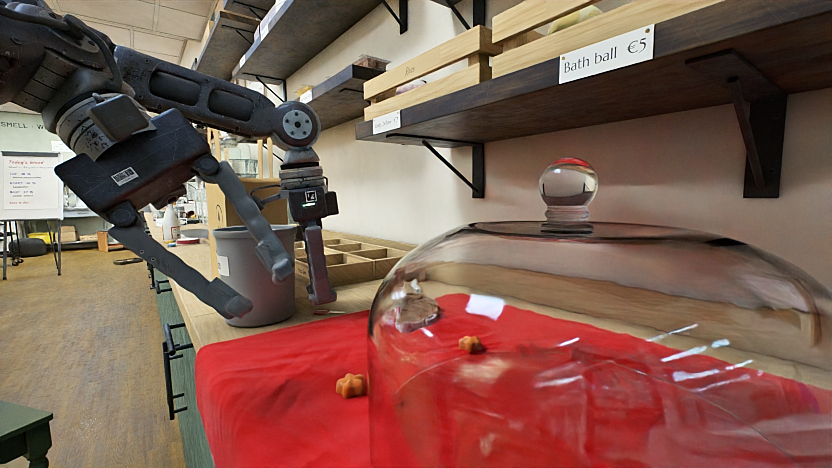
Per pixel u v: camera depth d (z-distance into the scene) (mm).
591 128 571
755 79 328
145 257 294
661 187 500
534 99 405
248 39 1872
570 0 353
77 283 4733
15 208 5112
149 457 1540
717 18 255
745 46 263
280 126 495
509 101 412
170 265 299
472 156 767
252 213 334
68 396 2024
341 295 694
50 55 274
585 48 328
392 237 1045
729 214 445
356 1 989
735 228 441
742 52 275
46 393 2058
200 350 454
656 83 350
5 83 257
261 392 348
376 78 638
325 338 483
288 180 520
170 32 3212
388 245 1036
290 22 1104
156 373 2278
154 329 3042
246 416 308
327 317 569
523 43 423
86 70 288
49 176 5291
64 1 2690
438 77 842
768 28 236
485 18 721
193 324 546
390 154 1023
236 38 1858
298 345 461
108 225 8420
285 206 650
